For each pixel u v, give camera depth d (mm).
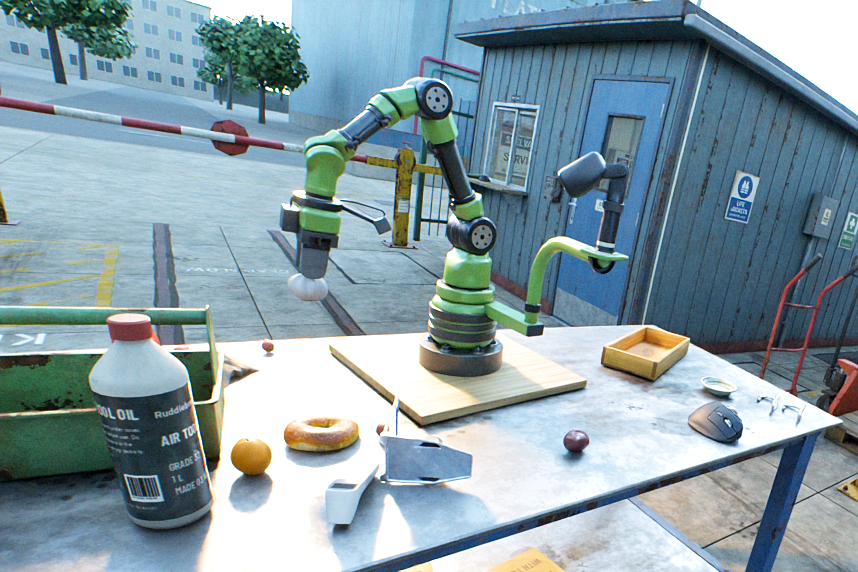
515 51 4383
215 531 488
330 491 548
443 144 802
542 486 780
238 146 3996
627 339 1434
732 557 2179
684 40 3197
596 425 1015
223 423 651
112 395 390
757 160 4088
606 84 3699
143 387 404
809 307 3156
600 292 4074
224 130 3862
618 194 759
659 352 1509
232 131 3912
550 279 4476
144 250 3287
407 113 724
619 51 3559
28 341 1865
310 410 753
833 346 6566
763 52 3421
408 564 627
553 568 1328
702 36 2961
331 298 3474
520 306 4574
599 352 1405
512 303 4595
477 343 1001
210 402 551
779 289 5161
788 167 4418
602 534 1677
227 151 3947
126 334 392
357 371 901
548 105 4173
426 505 653
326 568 504
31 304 2139
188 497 469
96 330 2131
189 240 3787
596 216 3976
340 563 517
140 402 405
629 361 1303
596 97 3786
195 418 467
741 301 4774
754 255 4617
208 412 556
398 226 5422
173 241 3652
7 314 430
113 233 3428
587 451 916
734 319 4817
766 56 3460
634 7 3014
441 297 945
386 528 589
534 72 4240
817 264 5486
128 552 424
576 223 4141
